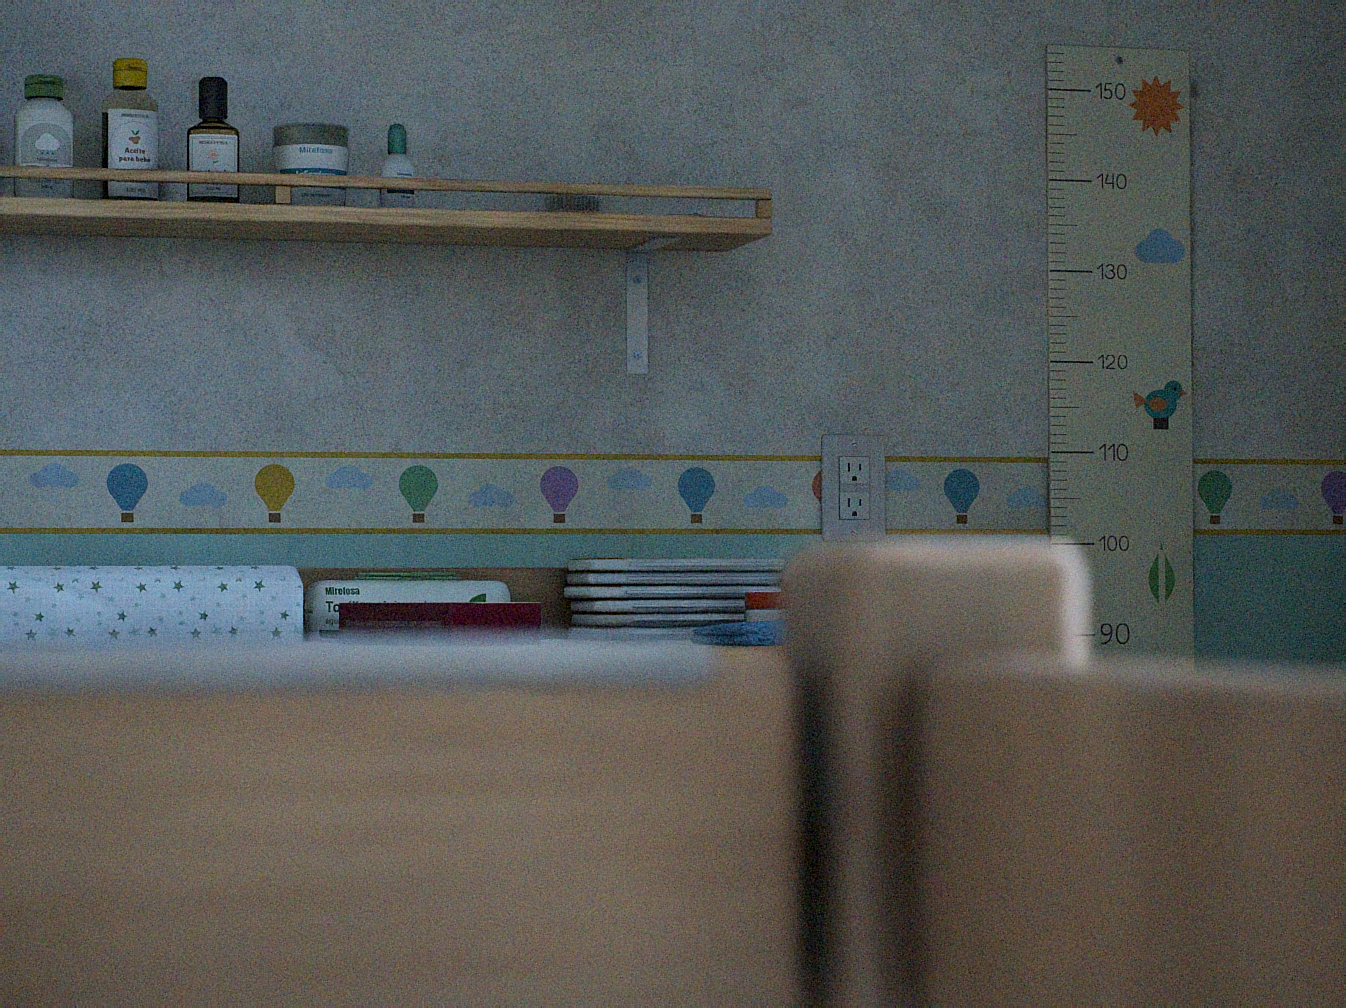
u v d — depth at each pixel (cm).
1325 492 358.1
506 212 316.9
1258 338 356.5
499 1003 52.5
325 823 51.8
